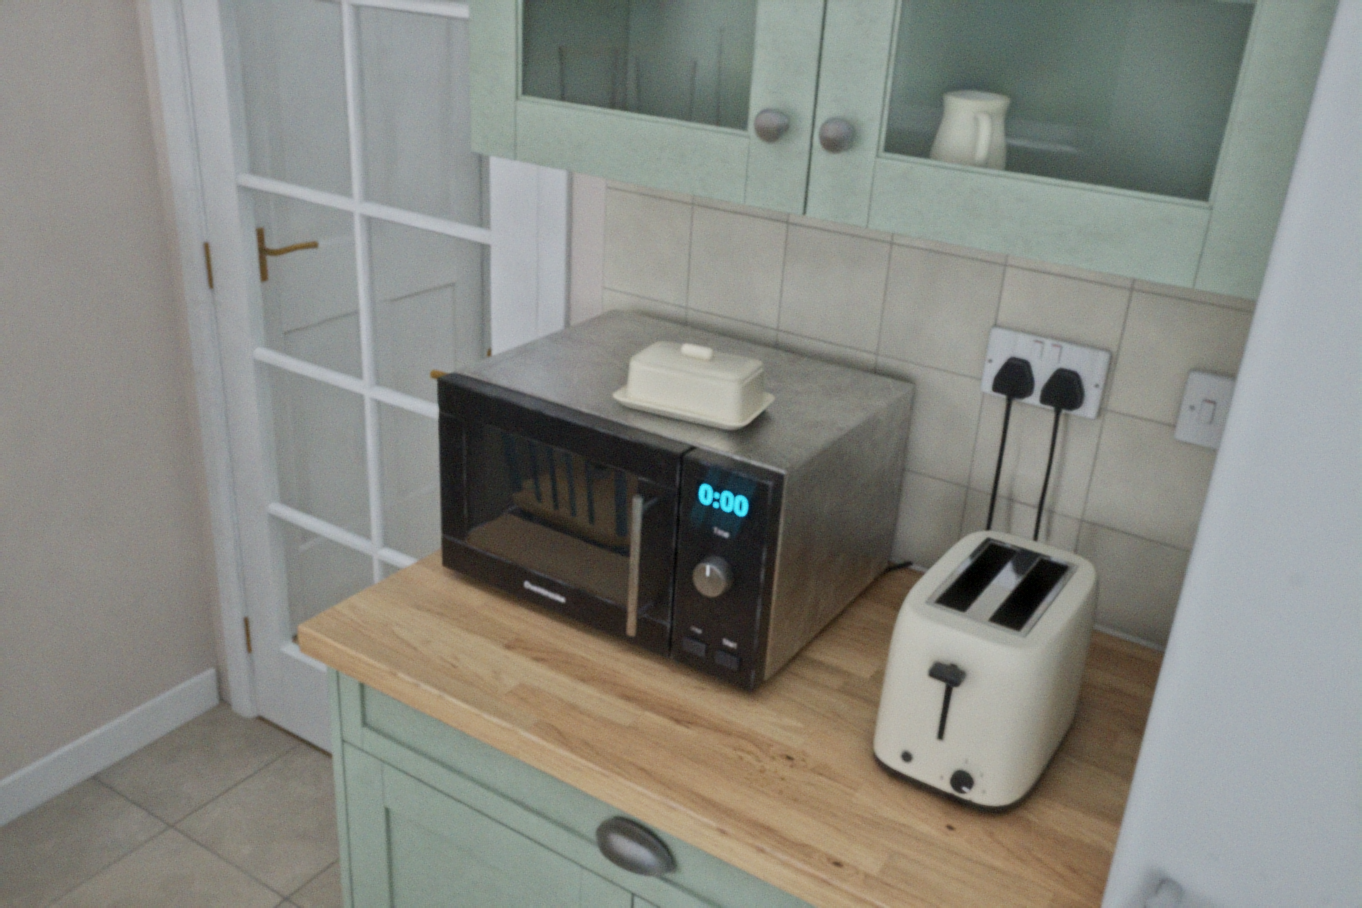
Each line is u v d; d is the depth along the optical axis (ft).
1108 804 4.154
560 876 4.690
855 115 3.962
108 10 7.178
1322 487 2.551
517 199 6.213
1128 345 4.744
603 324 5.627
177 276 7.957
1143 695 4.755
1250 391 2.568
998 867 3.848
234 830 8.074
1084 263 3.715
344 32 6.512
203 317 7.877
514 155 4.779
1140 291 4.655
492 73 4.709
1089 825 4.051
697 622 4.570
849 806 4.069
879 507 5.165
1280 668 2.720
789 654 4.742
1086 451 4.971
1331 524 2.565
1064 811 4.108
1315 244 2.415
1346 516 2.544
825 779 4.189
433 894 5.248
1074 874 3.839
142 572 8.432
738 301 5.648
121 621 8.397
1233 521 2.672
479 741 4.740
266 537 8.365
